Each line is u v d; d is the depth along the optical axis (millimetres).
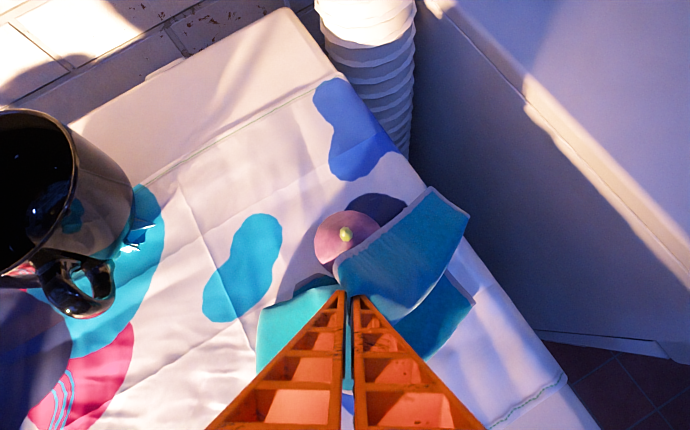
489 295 245
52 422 251
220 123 313
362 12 305
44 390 258
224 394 244
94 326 268
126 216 256
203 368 251
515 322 239
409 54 379
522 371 229
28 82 366
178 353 256
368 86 387
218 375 248
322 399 97
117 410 248
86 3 334
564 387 227
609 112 277
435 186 634
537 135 320
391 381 114
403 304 193
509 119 344
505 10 317
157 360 256
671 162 261
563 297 436
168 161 307
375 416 98
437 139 519
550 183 340
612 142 270
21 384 261
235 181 293
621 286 328
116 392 252
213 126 313
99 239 235
